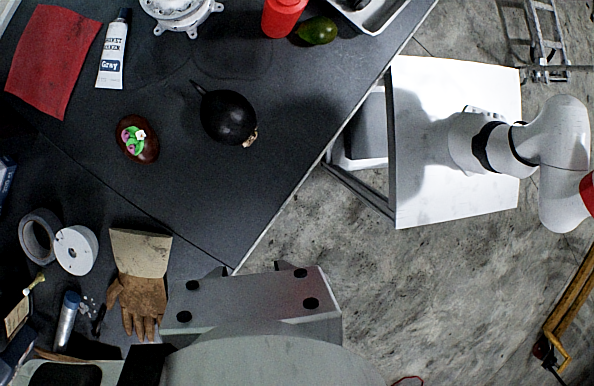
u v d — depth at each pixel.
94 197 0.548
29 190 0.519
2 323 0.423
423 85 0.708
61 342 0.577
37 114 0.485
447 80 0.711
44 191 0.526
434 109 0.726
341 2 0.514
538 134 0.453
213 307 0.123
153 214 0.573
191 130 0.545
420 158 0.753
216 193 0.580
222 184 0.577
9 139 0.396
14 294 0.504
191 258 0.605
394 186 0.775
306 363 0.073
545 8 1.263
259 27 0.513
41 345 0.613
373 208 0.942
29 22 0.421
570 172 0.399
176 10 0.413
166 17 0.402
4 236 0.531
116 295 0.580
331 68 0.549
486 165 0.641
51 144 0.507
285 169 0.585
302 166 0.588
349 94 0.565
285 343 0.079
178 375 0.069
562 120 0.392
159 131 0.537
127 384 0.062
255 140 0.565
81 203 0.546
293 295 0.129
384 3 0.522
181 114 0.535
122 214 0.564
